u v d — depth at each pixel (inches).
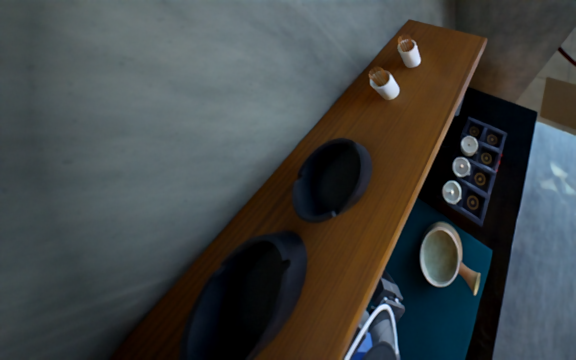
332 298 7.04
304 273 7.39
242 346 6.34
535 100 66.17
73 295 5.66
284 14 8.22
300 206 8.03
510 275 41.10
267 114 9.02
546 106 64.02
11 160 4.24
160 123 6.06
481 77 43.85
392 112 11.69
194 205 7.62
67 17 4.26
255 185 9.69
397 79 13.31
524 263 41.96
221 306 7.00
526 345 35.35
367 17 12.88
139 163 5.94
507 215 21.31
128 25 4.97
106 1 4.60
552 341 35.28
